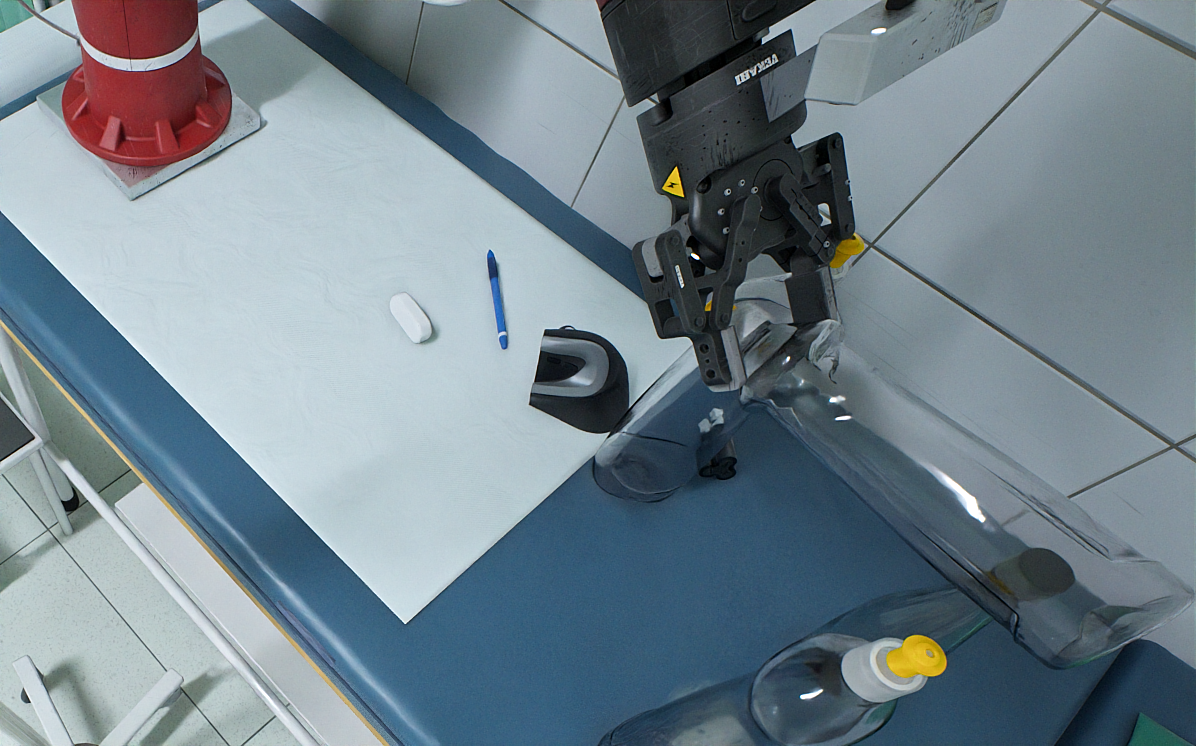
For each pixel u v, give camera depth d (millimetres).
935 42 312
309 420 739
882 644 384
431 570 681
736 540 699
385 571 680
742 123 377
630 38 386
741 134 380
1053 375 655
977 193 622
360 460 723
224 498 712
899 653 370
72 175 860
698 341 437
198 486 717
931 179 639
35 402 1191
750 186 409
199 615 1166
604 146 839
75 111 850
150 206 842
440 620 666
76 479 1254
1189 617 686
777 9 356
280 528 700
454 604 672
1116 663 688
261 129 891
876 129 647
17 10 1167
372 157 877
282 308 791
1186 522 646
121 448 792
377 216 842
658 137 405
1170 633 705
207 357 766
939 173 632
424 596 672
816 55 315
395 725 645
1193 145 520
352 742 1084
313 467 720
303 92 917
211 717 1343
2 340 1046
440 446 730
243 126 870
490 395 754
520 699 641
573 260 822
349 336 779
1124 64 521
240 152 877
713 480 722
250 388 753
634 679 648
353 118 901
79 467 1531
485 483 715
